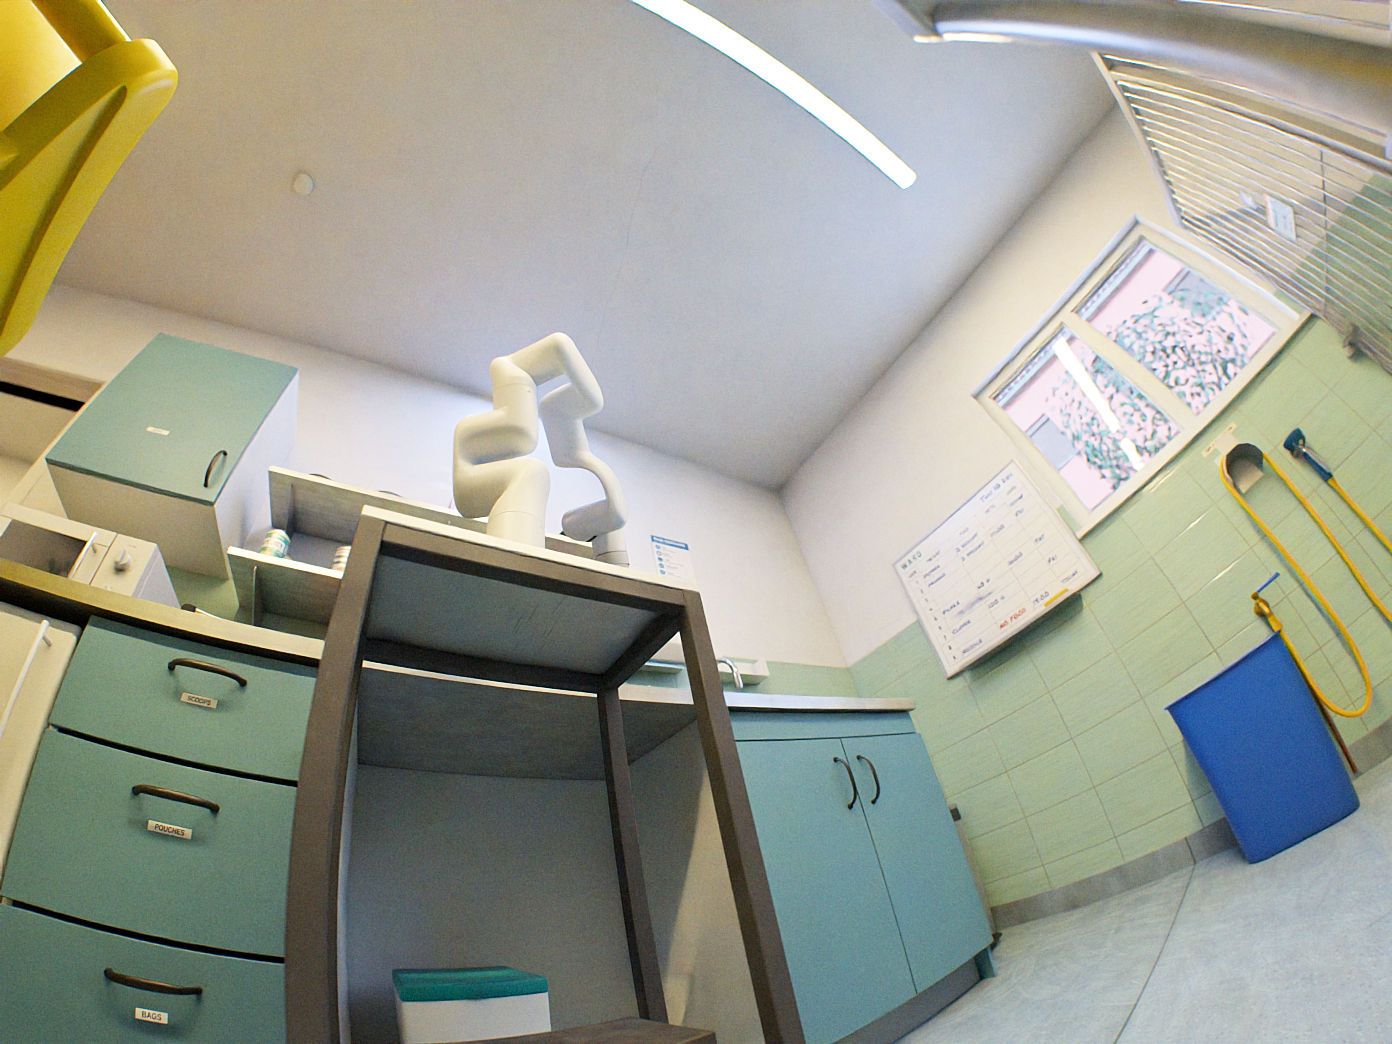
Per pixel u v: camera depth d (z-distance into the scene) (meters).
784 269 2.136
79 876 0.309
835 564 2.737
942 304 2.366
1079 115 1.532
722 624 2.221
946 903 1.030
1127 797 1.228
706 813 1.021
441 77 1.275
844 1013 0.729
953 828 1.227
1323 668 0.777
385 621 0.644
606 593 0.629
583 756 1.235
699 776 1.076
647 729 1.140
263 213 1.439
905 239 2.065
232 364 1.240
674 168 1.721
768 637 2.325
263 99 1.109
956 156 1.743
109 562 0.704
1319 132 0.394
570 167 1.651
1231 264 1.104
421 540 0.518
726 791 0.523
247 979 0.375
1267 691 0.760
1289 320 0.953
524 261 1.916
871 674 2.354
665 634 0.732
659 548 2.328
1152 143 1.016
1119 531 1.481
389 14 1.040
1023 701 1.674
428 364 2.183
